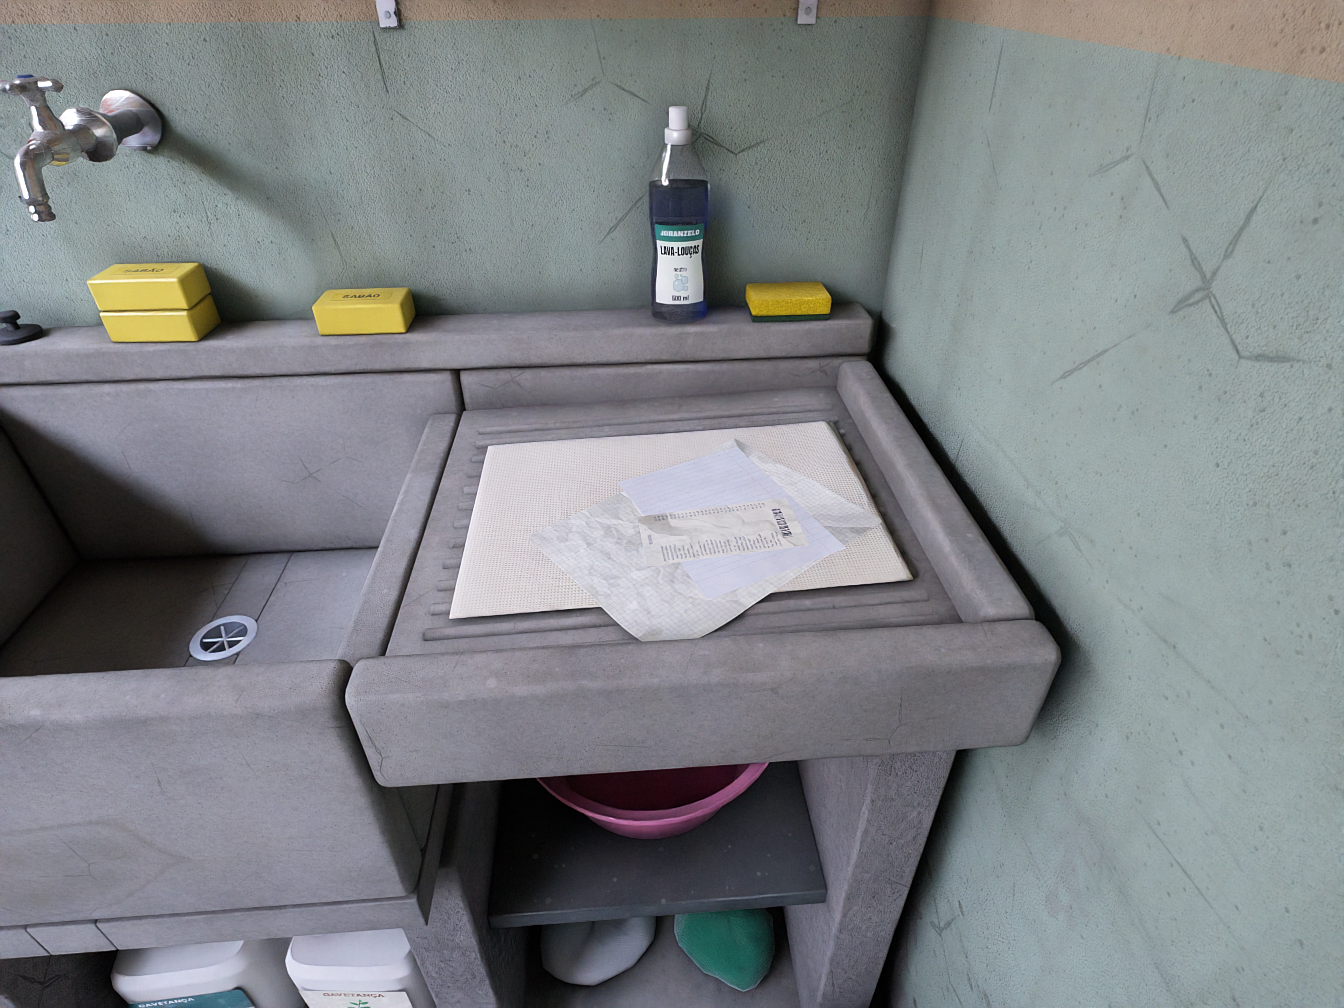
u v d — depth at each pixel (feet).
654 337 3.116
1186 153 1.532
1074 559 1.988
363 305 2.975
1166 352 1.615
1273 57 1.321
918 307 2.958
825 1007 3.439
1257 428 1.390
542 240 3.096
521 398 3.232
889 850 2.689
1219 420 1.479
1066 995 2.124
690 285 3.034
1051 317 2.043
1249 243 1.389
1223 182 1.442
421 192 2.956
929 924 3.145
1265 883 1.420
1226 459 1.466
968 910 2.753
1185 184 1.539
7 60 2.612
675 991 3.863
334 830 2.045
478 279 3.169
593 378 3.203
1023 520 2.238
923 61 2.803
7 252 2.972
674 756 1.965
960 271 2.578
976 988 2.715
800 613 2.166
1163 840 1.695
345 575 3.499
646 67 2.765
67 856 2.025
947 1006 2.992
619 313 3.220
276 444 3.274
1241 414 1.425
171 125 2.761
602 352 3.137
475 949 2.887
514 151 2.895
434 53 2.692
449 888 2.621
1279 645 1.364
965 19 2.457
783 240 3.168
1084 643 1.961
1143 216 1.666
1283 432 1.336
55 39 2.588
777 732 1.939
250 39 2.628
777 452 2.818
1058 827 2.125
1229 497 1.463
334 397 3.166
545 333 3.079
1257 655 1.414
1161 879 1.708
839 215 3.125
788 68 2.800
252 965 3.347
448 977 3.003
